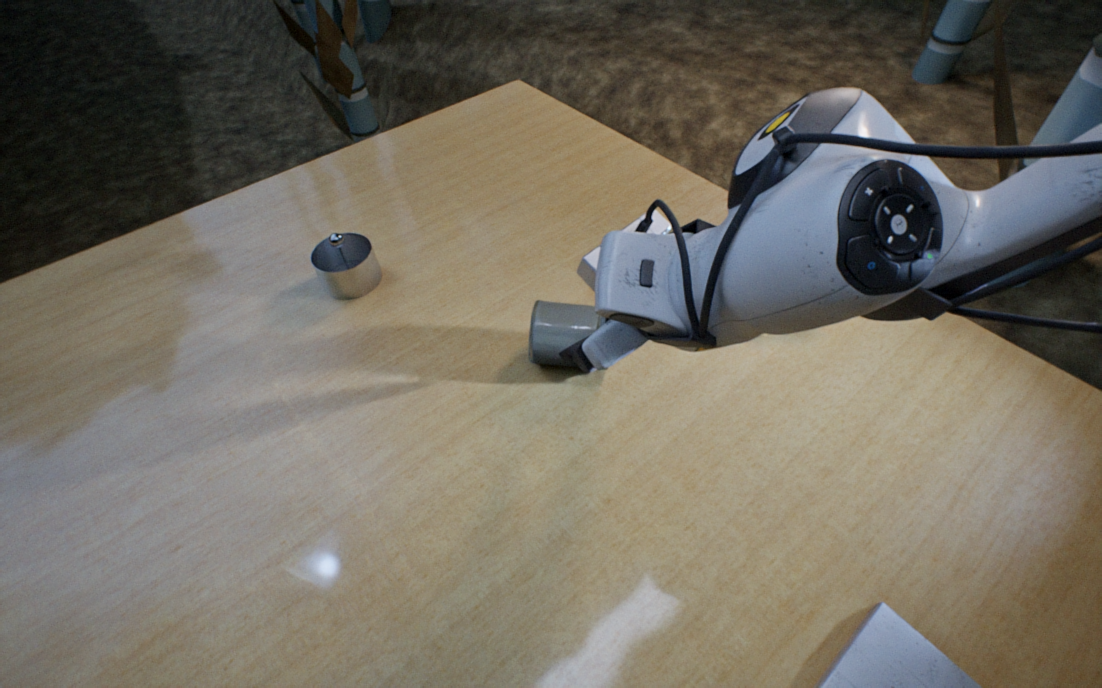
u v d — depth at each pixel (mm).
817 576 463
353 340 655
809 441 548
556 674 422
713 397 586
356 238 720
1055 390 580
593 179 866
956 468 525
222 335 667
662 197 829
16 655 441
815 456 537
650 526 496
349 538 497
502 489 524
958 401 574
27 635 451
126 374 631
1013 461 528
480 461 544
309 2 1863
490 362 627
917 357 614
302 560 485
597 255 429
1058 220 292
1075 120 928
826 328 646
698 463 536
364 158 927
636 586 462
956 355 614
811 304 286
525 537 493
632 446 550
